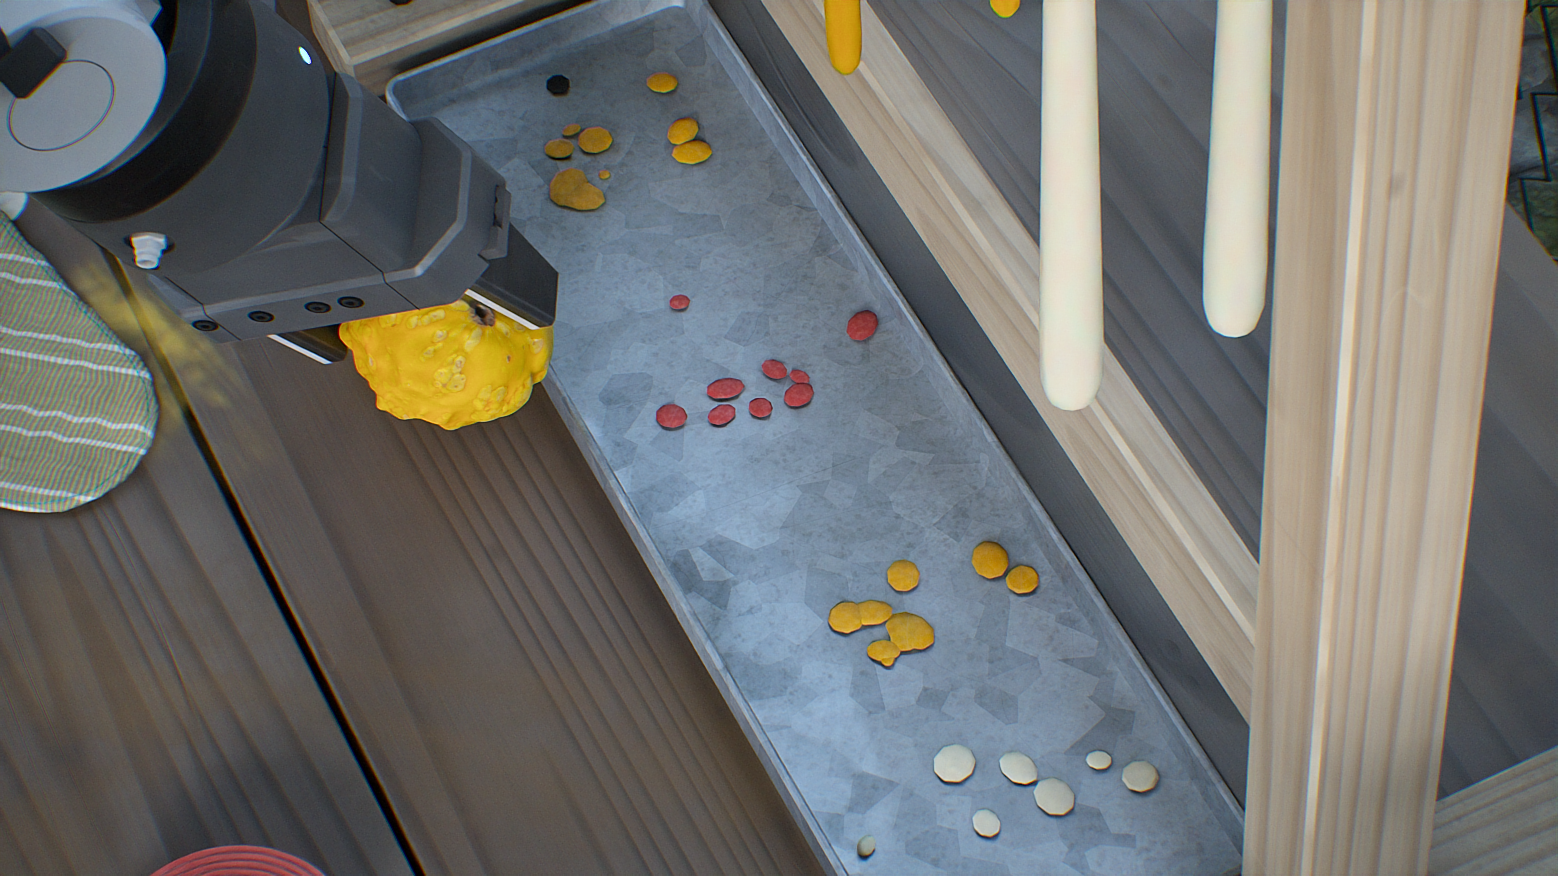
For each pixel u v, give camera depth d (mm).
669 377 1431
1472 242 1010
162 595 1389
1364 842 1199
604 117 1507
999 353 1380
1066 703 1340
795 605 1369
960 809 1317
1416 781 1187
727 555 1383
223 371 1447
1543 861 1271
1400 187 980
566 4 1531
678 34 1530
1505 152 989
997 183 1483
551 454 1418
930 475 1400
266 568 1406
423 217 1313
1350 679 1130
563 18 1519
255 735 1352
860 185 1486
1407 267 1005
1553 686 1340
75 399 1438
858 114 1427
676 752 1340
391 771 1341
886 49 1408
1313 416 1054
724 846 1318
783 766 1313
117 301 1469
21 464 1421
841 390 1424
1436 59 951
